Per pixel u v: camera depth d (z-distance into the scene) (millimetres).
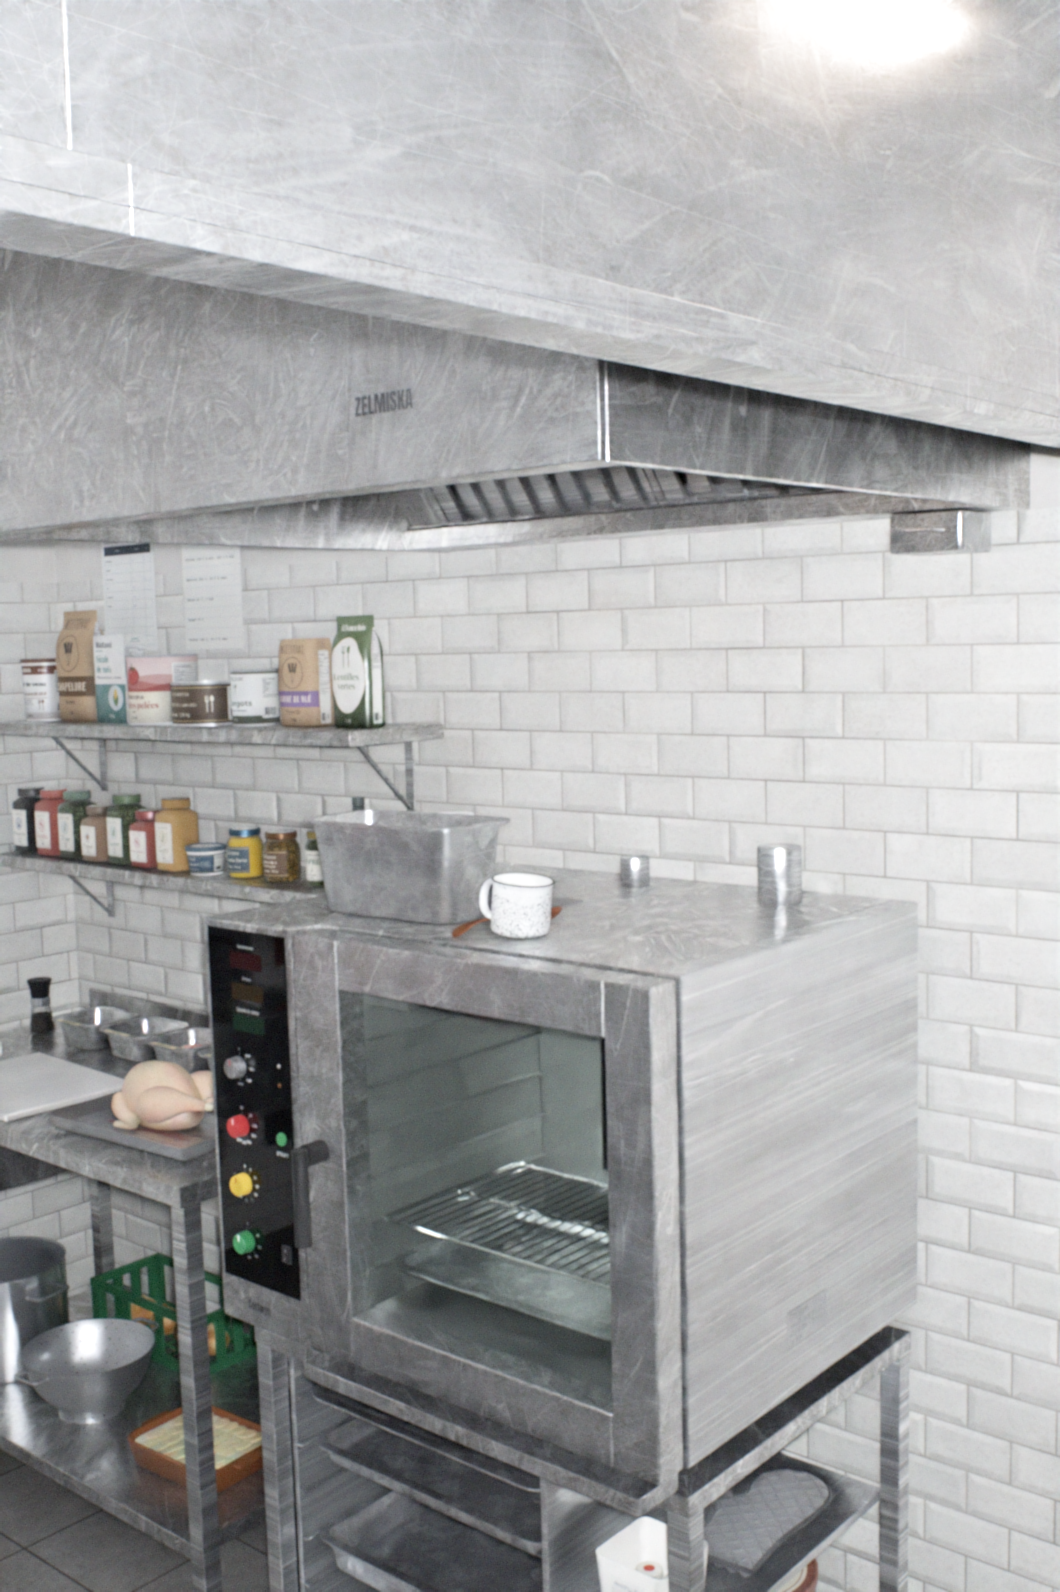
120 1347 3487
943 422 1331
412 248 783
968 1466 2563
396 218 833
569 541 2876
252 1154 2477
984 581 2408
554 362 1581
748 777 2718
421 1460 2643
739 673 2710
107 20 692
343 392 1780
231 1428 3186
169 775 3777
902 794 2531
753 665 2690
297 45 775
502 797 3090
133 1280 3825
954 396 1245
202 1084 3058
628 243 986
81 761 4010
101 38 690
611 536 2762
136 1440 3152
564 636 2952
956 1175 2531
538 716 3011
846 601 2564
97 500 2101
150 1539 3221
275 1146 2438
